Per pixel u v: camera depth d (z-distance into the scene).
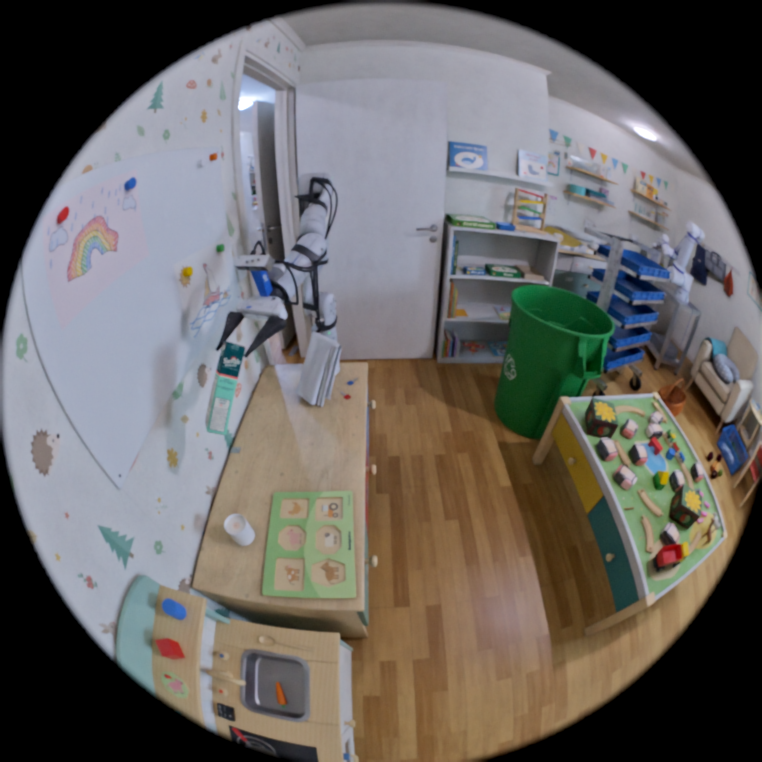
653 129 1.109
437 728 0.640
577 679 0.695
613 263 1.593
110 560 0.349
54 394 0.283
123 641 0.243
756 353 1.226
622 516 0.899
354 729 0.645
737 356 1.598
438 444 1.842
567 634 0.919
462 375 2.356
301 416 1.082
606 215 2.550
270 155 1.788
